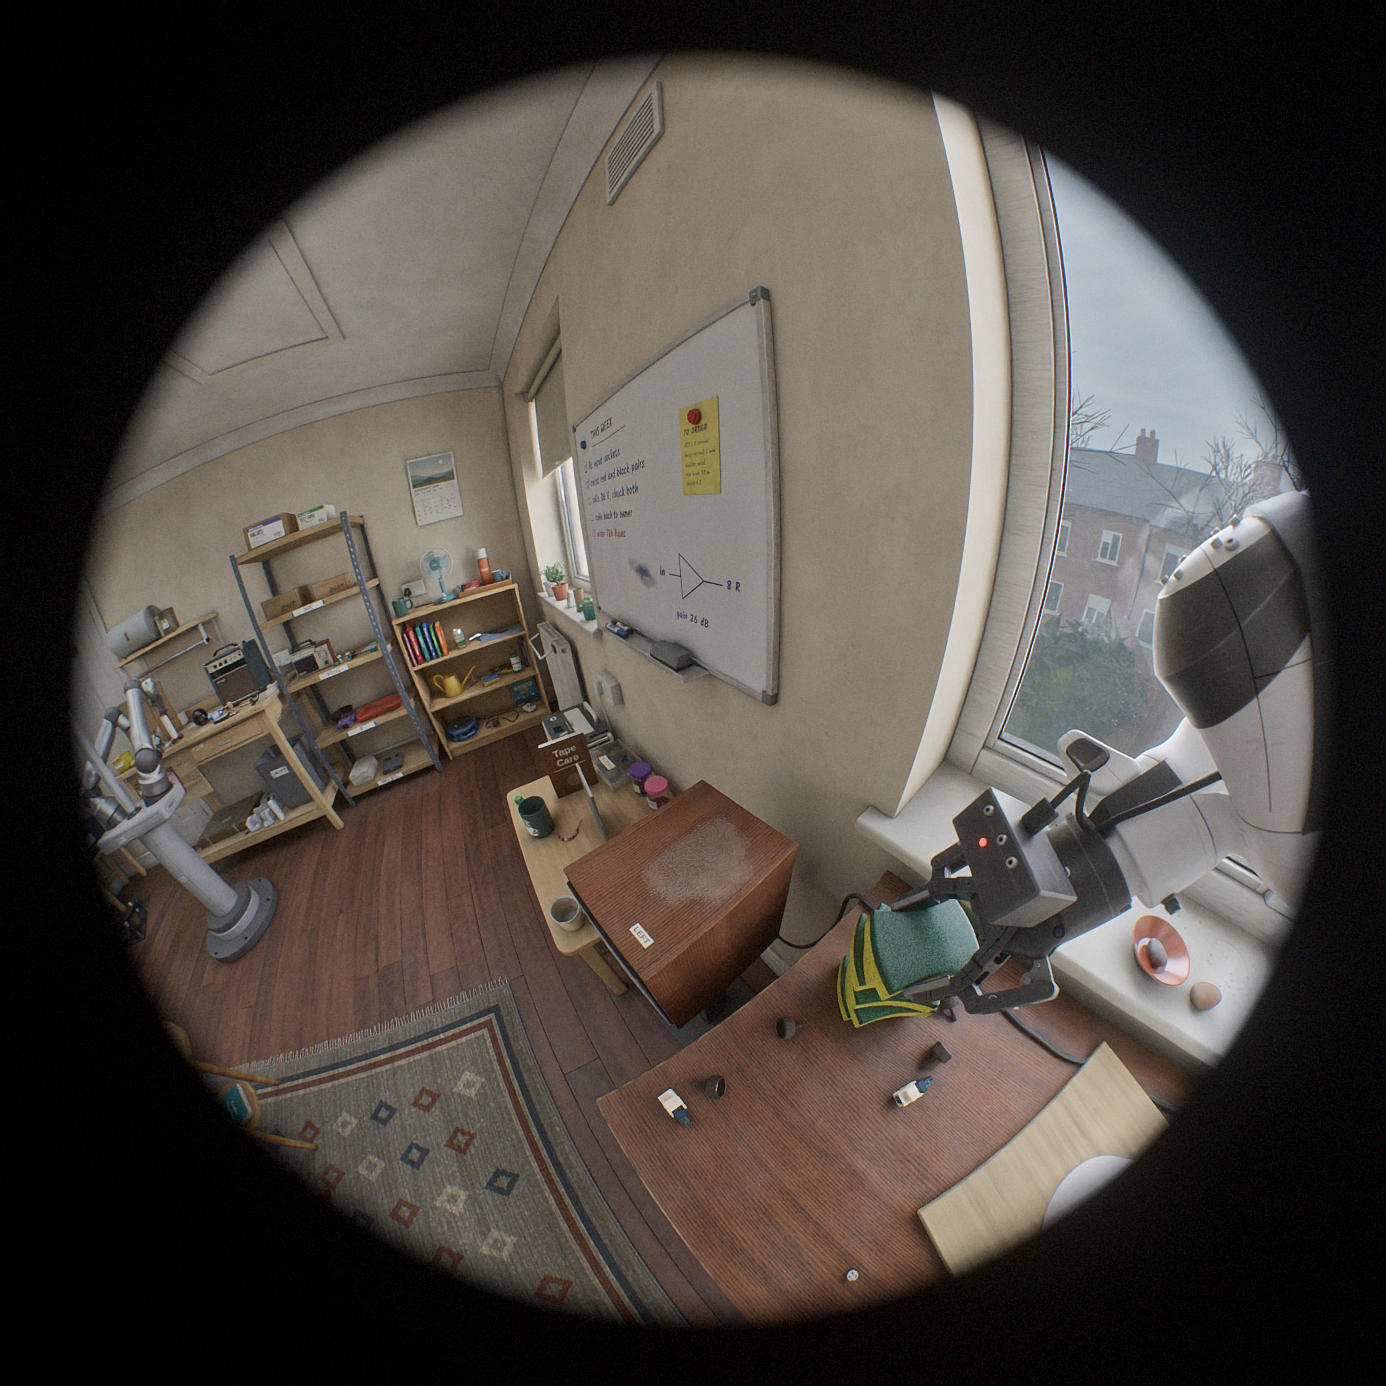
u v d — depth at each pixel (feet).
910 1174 0.397
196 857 2.029
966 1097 0.546
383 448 4.497
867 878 1.686
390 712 5.511
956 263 0.459
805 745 1.802
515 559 7.075
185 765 2.454
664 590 2.410
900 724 1.282
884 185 0.414
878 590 1.181
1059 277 0.457
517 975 3.120
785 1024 0.858
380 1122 1.277
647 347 1.638
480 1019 2.573
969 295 0.497
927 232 0.448
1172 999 0.374
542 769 6.489
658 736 3.599
